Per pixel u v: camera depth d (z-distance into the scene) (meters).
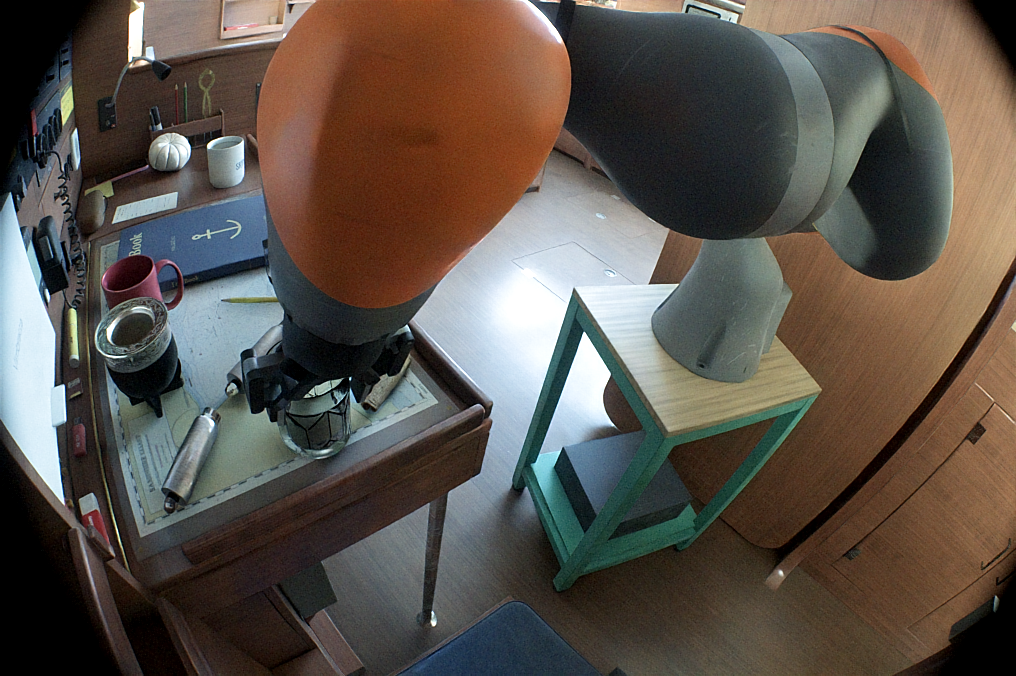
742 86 0.195
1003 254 0.630
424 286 0.231
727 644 1.079
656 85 0.216
